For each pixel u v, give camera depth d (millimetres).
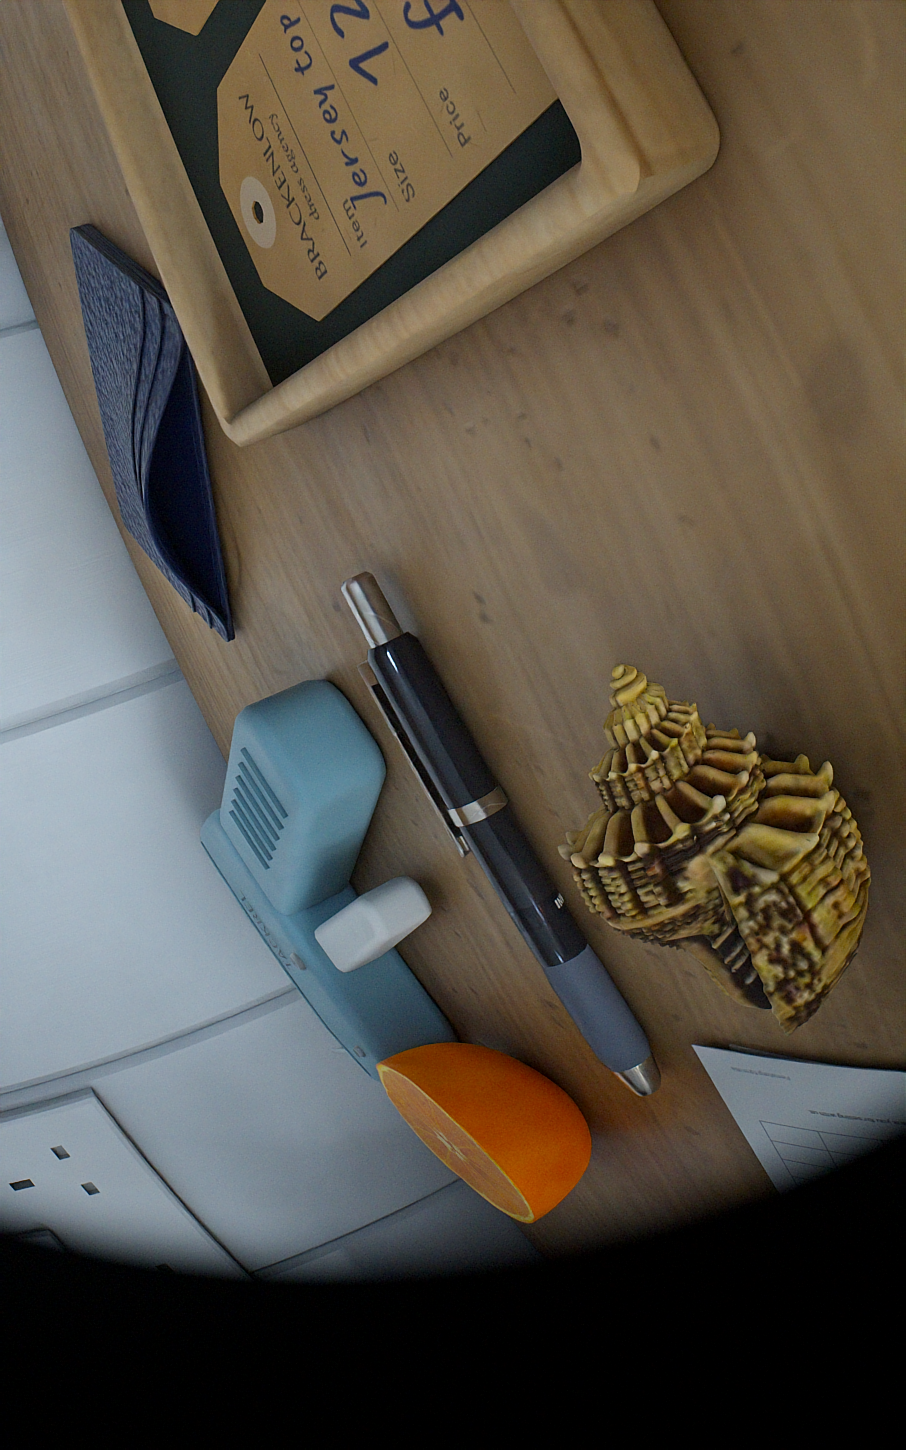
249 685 274
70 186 302
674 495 120
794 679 105
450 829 166
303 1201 225
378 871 230
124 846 297
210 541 260
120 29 222
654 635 127
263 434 184
